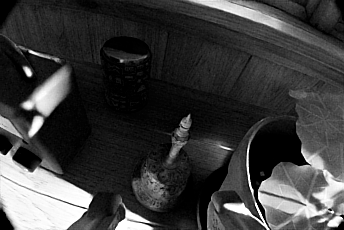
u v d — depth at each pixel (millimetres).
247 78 406
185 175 192
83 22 360
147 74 269
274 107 459
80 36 388
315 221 72
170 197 206
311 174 90
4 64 146
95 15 346
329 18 316
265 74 390
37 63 156
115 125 287
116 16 328
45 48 426
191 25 322
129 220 205
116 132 279
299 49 261
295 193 85
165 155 194
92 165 237
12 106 121
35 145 153
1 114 122
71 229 69
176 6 247
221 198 87
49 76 148
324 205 76
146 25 349
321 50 254
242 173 121
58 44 412
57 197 201
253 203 106
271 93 426
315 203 78
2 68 142
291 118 170
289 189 87
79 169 230
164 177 184
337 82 349
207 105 363
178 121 320
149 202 208
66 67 162
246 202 110
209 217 90
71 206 198
